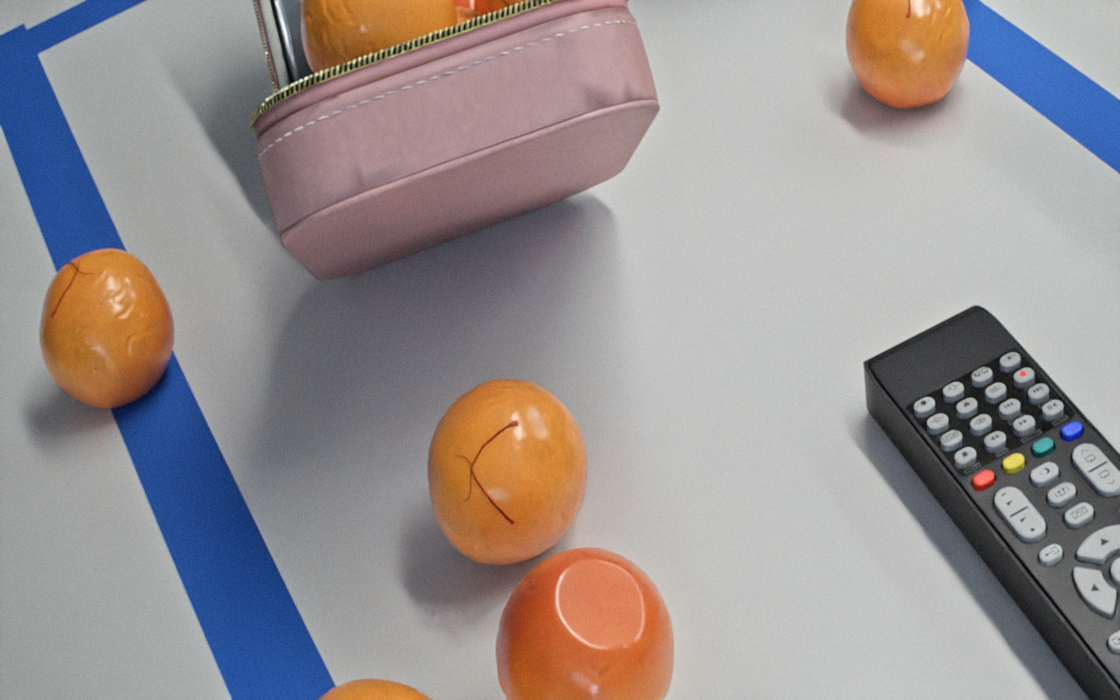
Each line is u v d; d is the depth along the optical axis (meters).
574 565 0.425
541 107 0.452
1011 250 0.565
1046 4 0.671
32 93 0.739
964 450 0.472
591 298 0.578
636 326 0.564
